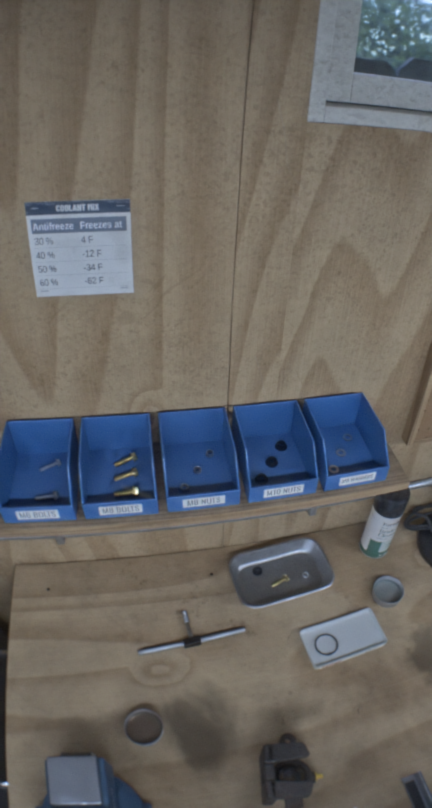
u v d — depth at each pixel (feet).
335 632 2.704
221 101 1.840
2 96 1.602
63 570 2.862
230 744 2.047
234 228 2.116
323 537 3.359
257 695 2.319
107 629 2.559
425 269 2.493
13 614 2.510
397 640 2.673
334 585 3.016
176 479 2.357
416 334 2.696
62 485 2.217
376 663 2.534
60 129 1.725
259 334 2.419
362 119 2.020
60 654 2.355
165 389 2.435
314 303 2.414
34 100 1.645
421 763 1.972
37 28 1.525
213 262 2.168
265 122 1.926
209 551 3.168
